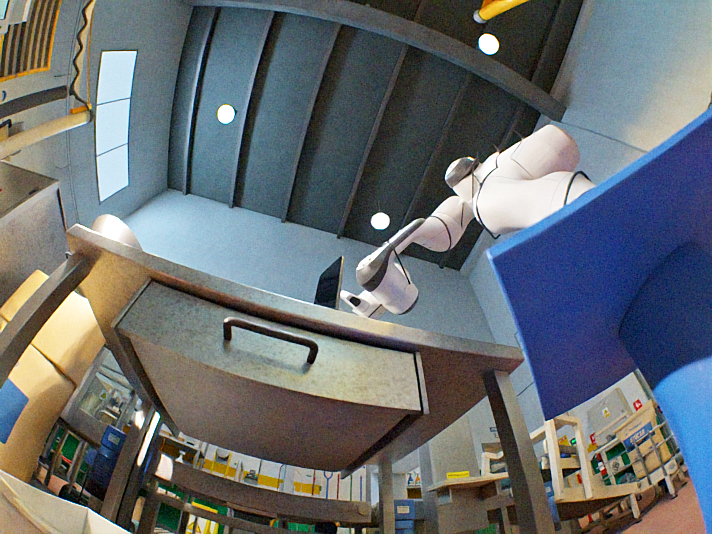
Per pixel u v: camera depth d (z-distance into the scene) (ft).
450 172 2.478
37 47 2.567
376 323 1.431
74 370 1.248
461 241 29.366
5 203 1.110
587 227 0.437
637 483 3.119
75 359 1.289
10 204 1.153
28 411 0.678
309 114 21.590
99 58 9.047
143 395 2.065
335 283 1.651
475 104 21.496
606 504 3.468
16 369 0.759
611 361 0.736
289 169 25.001
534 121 21.865
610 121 13.403
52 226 1.862
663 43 7.320
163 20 12.833
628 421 4.913
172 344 0.963
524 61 18.715
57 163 9.299
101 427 2.061
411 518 2.458
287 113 22.072
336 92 21.203
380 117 21.843
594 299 0.545
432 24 17.639
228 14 16.259
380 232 28.792
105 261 1.122
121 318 0.926
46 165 8.353
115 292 1.250
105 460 1.592
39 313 0.720
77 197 12.209
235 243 22.156
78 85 5.357
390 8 16.945
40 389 0.865
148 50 13.358
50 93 4.051
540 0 14.836
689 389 0.295
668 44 6.919
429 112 22.137
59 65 6.109
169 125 21.454
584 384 0.808
